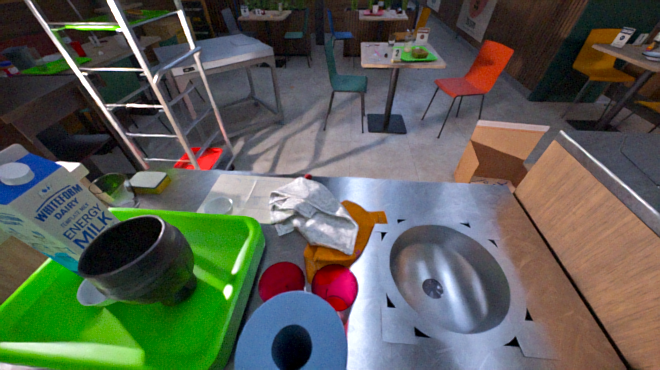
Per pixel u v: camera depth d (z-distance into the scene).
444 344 0.420
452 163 2.198
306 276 0.503
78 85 1.417
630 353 0.396
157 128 2.740
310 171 2.149
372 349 0.417
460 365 0.399
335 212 0.603
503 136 1.776
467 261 0.599
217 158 1.916
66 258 0.408
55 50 2.706
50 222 0.349
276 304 0.283
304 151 2.371
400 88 3.443
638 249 0.393
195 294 0.442
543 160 0.591
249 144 2.475
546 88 2.949
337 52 4.771
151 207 0.664
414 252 0.636
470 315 0.526
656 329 0.366
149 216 0.380
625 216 0.414
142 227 0.400
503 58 2.095
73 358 0.360
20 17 2.463
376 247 0.562
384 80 3.671
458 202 0.659
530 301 0.470
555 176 0.555
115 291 0.318
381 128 2.630
